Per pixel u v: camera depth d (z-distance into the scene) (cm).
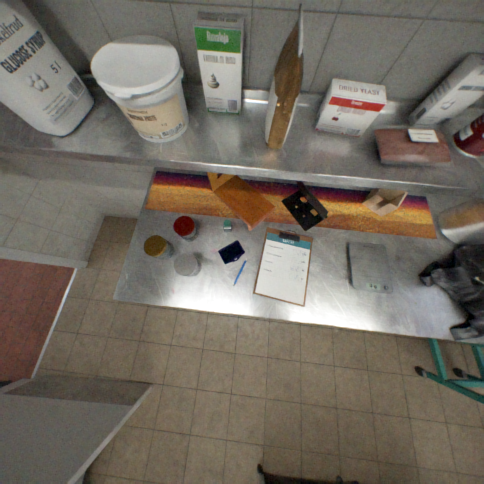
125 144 45.6
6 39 32.0
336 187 80.3
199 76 48.0
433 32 35.8
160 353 136.5
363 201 77.7
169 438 120.4
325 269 68.3
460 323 62.3
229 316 145.3
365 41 38.1
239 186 76.4
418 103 46.8
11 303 147.6
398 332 61.3
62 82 41.4
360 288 64.3
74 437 82.0
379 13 34.2
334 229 73.7
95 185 115.4
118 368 133.2
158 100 35.5
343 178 43.1
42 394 109.1
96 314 145.2
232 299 64.6
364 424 123.2
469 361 135.7
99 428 87.9
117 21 39.4
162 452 118.1
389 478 114.5
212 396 128.0
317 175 43.2
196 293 65.2
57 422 89.5
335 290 65.8
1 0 30.5
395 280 67.0
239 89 42.7
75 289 151.5
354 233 73.1
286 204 77.1
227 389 129.3
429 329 61.7
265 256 69.3
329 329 142.4
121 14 38.3
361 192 79.3
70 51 45.8
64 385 119.7
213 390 129.1
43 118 41.1
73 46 44.7
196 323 143.4
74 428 86.8
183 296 64.9
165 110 38.4
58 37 43.3
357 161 44.1
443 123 46.0
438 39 36.6
